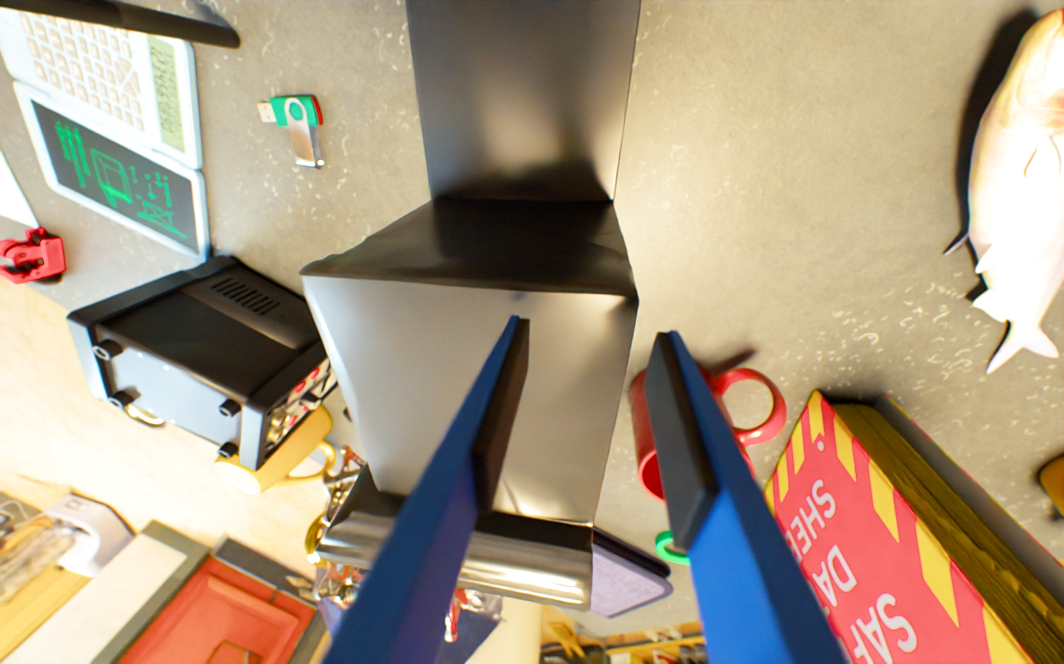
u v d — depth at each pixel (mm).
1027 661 159
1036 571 197
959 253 238
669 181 249
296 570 3036
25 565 2681
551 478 120
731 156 234
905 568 219
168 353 265
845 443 272
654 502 440
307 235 329
